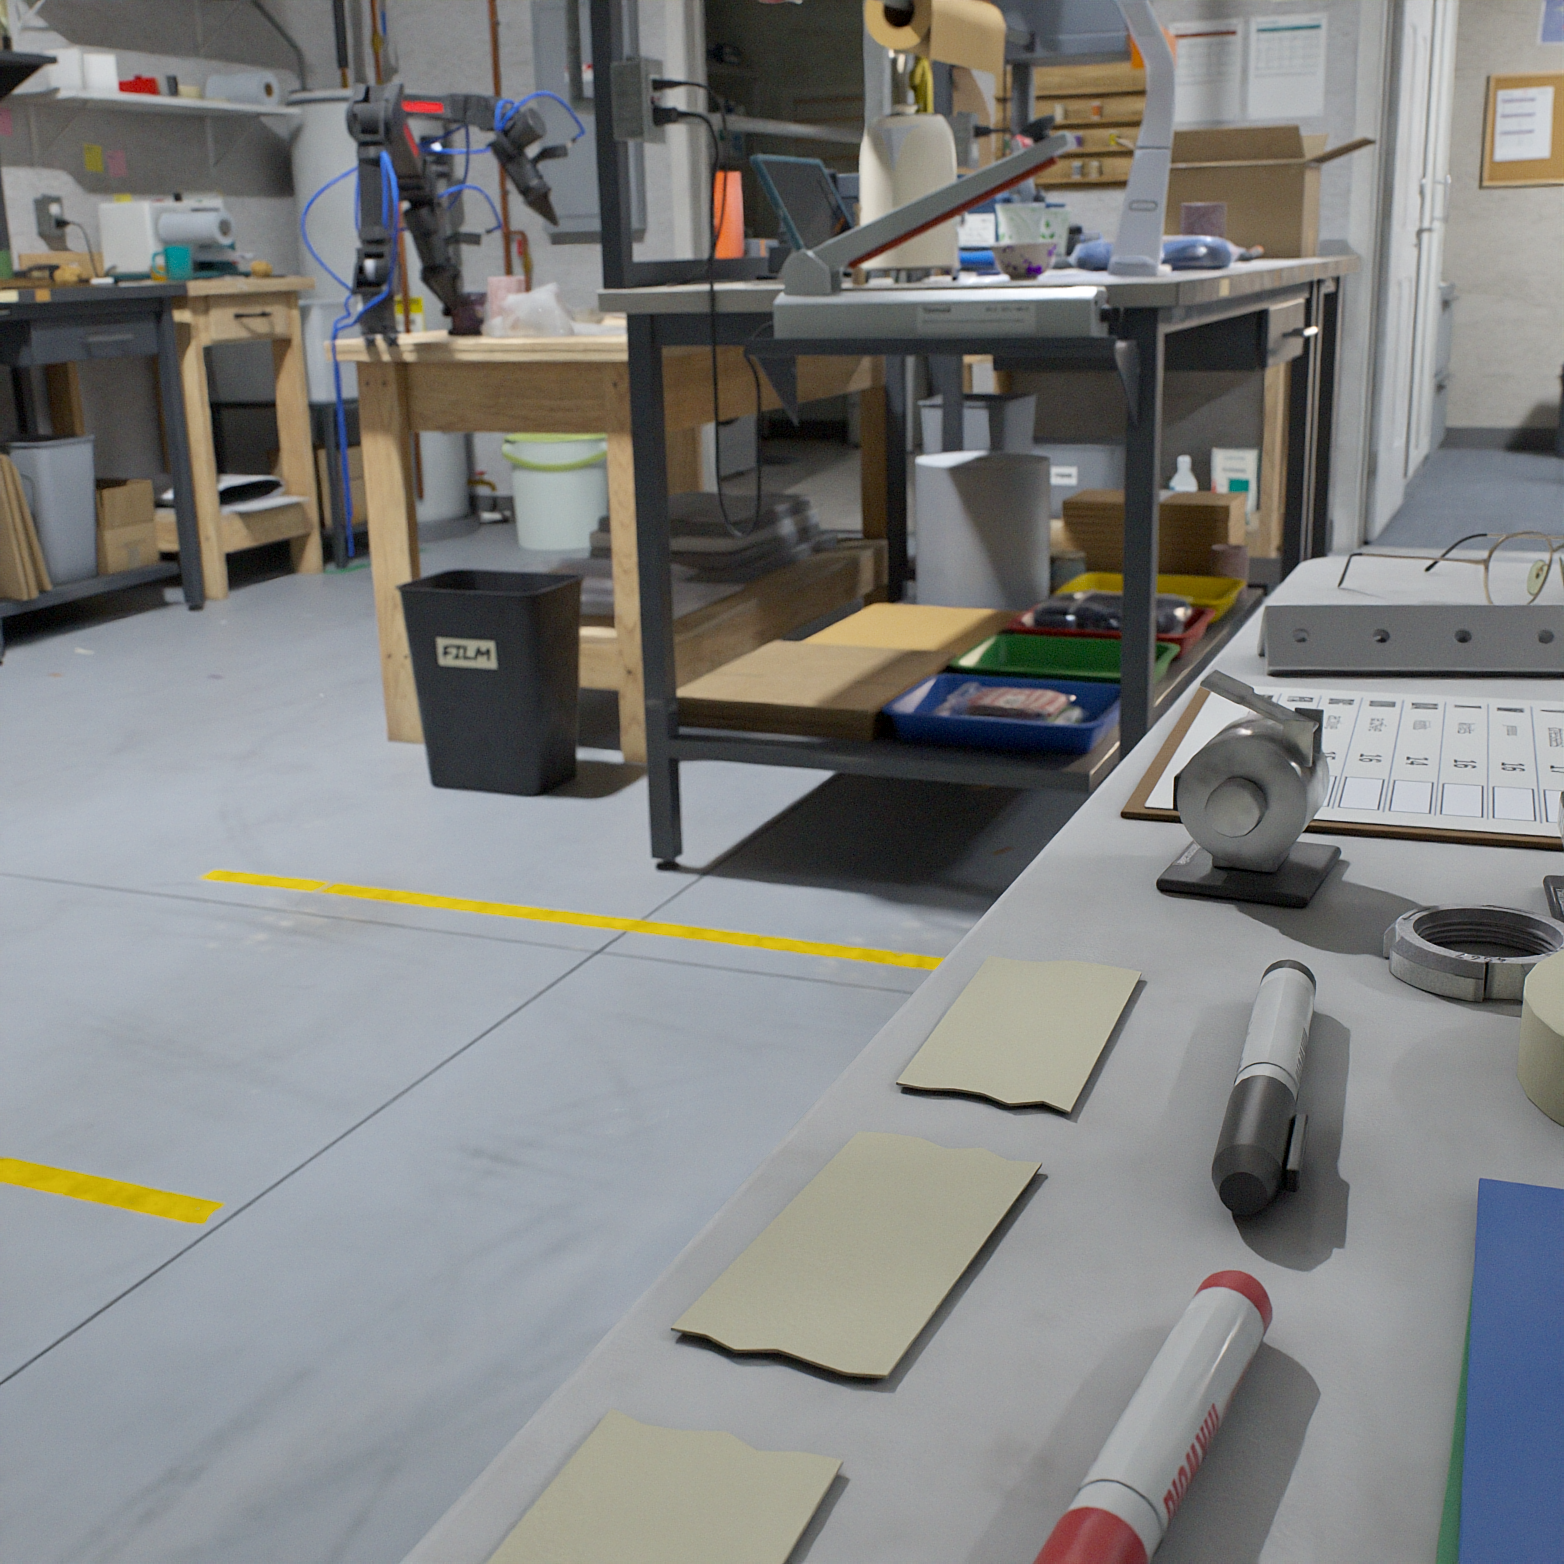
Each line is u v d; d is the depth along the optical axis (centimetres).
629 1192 200.6
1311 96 554.7
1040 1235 43.4
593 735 389.3
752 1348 38.9
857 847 312.8
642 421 284.0
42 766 376.8
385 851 317.3
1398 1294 40.6
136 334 508.5
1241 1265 42.0
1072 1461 35.4
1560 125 795.9
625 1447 35.8
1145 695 265.1
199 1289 183.9
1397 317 612.8
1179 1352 36.0
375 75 646.0
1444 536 610.2
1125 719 267.1
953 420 420.3
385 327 345.3
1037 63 421.6
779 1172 46.7
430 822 332.8
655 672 294.2
